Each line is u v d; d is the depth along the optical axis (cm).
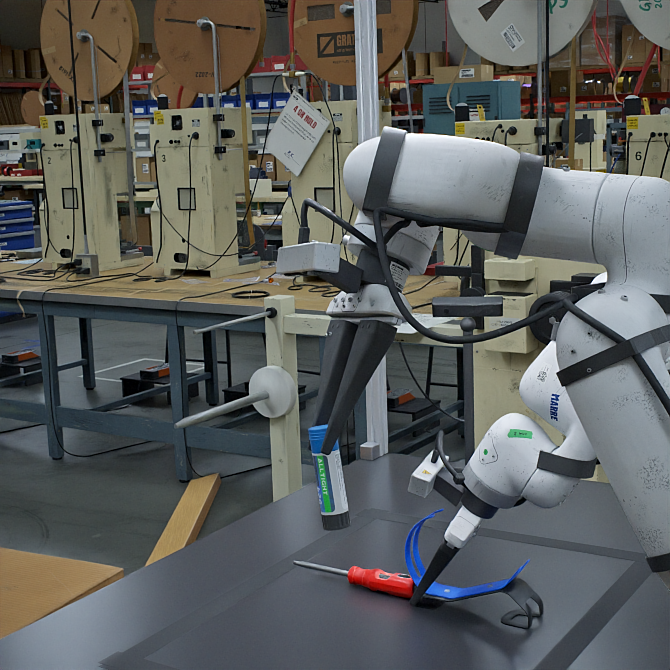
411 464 215.0
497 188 96.4
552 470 137.7
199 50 509.8
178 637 144.7
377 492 199.3
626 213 95.1
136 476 481.2
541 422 282.6
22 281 528.4
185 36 512.7
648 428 87.2
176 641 143.7
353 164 102.5
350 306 107.4
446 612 149.4
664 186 95.7
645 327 89.0
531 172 96.6
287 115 477.8
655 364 87.7
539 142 427.4
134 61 536.5
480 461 142.4
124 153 571.0
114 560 387.0
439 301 204.1
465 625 145.3
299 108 474.0
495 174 96.5
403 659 136.7
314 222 481.3
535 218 98.8
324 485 104.6
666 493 87.2
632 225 94.9
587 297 92.0
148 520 425.9
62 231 562.3
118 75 537.7
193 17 508.6
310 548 173.8
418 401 543.3
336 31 470.4
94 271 533.8
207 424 562.5
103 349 769.4
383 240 99.1
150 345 777.9
